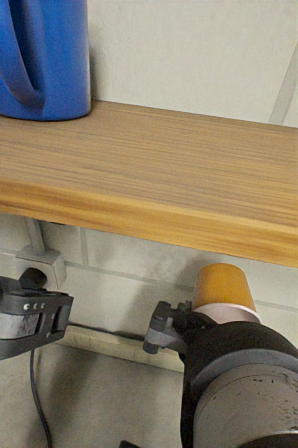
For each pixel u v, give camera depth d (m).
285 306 0.403
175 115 0.238
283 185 0.125
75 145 0.143
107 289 0.458
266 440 0.069
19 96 0.147
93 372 0.503
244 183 0.123
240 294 0.245
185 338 0.173
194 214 0.097
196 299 0.260
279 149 0.178
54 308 0.129
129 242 0.381
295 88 0.234
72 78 0.169
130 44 0.237
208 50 0.229
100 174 0.115
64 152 0.133
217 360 0.112
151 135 0.175
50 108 0.169
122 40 0.236
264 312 0.418
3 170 0.109
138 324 0.505
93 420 0.439
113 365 0.518
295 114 0.245
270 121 0.254
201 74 0.240
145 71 0.247
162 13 0.219
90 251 0.407
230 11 0.211
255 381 0.096
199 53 0.231
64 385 0.479
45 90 0.162
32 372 0.460
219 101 0.251
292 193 0.119
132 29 0.230
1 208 0.113
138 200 0.099
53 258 0.403
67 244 0.407
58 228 0.390
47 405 0.450
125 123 0.195
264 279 0.375
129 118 0.210
